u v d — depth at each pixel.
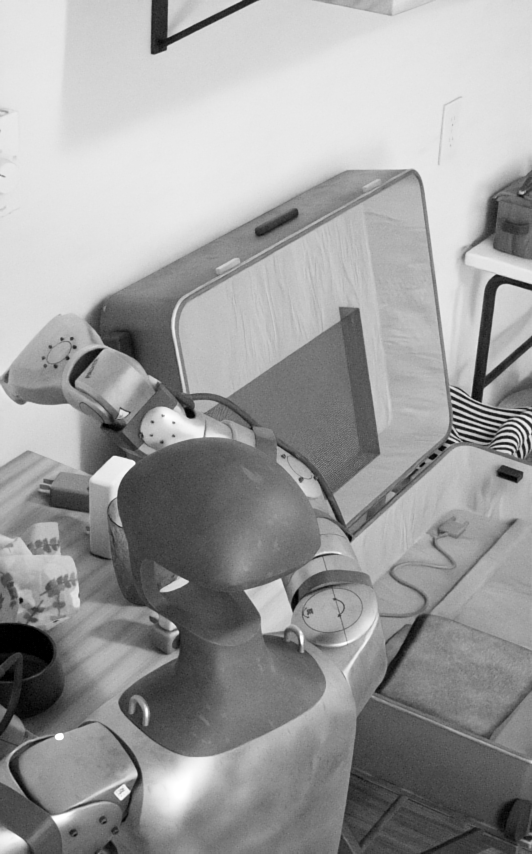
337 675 1.152
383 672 1.226
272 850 1.140
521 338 3.382
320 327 2.317
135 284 1.935
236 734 1.071
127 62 1.823
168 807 1.053
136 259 1.973
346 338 2.309
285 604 1.633
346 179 2.292
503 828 1.834
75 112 1.767
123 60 1.815
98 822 1.037
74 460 1.992
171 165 1.976
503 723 2.017
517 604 2.283
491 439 2.758
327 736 1.127
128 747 1.062
